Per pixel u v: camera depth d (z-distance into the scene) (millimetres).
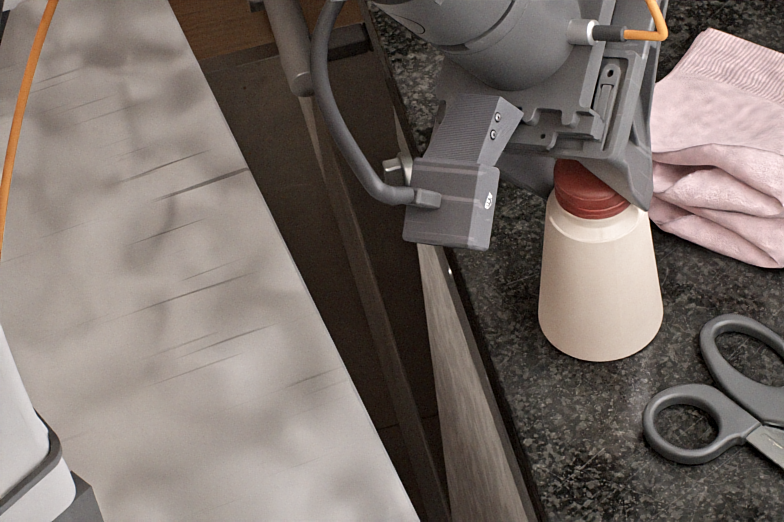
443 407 1670
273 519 1072
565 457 1113
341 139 971
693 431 1116
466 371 1464
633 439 1116
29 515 887
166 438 1109
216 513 1077
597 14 1015
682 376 1138
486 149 994
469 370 1446
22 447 874
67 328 1159
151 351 1144
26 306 1171
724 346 1148
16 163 1238
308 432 1103
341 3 997
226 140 1234
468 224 985
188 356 1140
